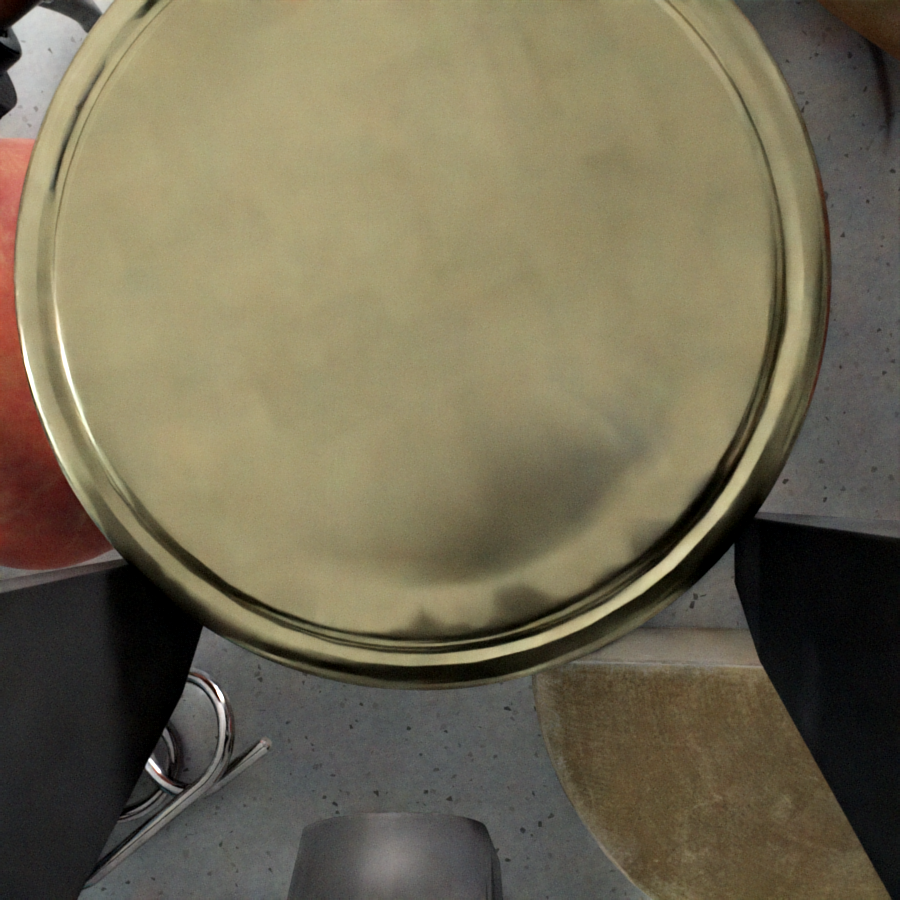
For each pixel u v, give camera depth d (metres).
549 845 0.281
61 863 0.116
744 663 0.245
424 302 0.119
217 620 0.125
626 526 0.119
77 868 0.119
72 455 0.124
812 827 0.246
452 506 0.121
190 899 0.290
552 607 0.120
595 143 0.117
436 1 0.117
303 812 0.285
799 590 0.124
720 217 0.116
